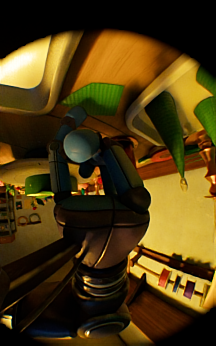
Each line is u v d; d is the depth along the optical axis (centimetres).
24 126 10.1
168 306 20.8
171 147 7.7
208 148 10.9
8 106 5.1
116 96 7.9
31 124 10.2
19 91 5.0
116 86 6.6
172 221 28.2
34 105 6.4
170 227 28.7
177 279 18.1
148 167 35.1
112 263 5.1
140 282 33.3
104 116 11.3
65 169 7.4
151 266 34.0
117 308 5.2
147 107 8.5
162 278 21.1
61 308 5.6
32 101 6.2
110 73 5.3
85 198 5.0
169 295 23.3
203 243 18.1
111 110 10.0
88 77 5.6
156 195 34.1
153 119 8.6
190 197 22.9
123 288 6.0
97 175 49.1
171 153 8.0
